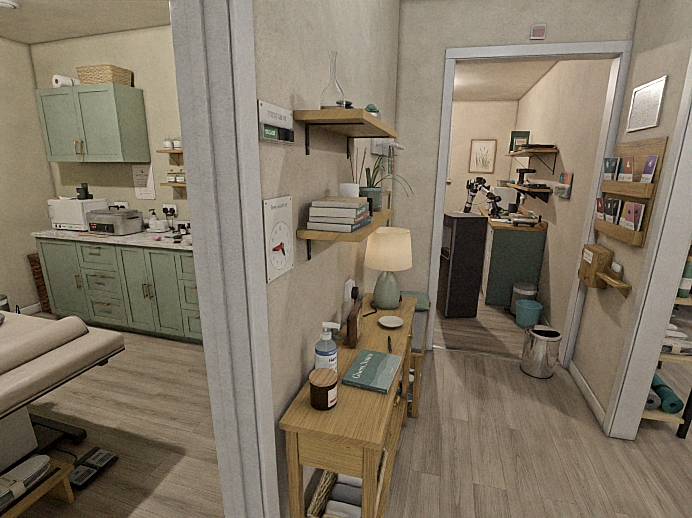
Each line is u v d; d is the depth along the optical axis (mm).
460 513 1518
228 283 761
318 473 1402
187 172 718
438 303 3670
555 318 3074
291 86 888
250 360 804
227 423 855
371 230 1086
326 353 1075
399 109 2510
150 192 3250
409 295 2584
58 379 1397
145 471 1696
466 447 1890
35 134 3341
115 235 2973
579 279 2489
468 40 2288
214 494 1588
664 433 1985
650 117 1805
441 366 2674
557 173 3357
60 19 2648
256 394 829
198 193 724
